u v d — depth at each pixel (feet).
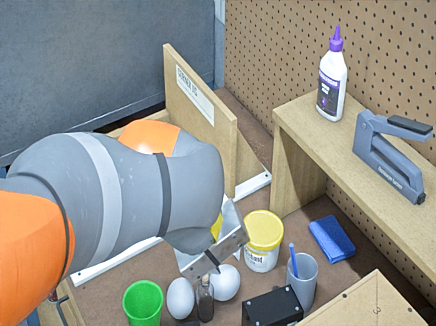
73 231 1.975
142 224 2.384
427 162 3.900
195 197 2.562
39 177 1.909
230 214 3.217
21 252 1.673
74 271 2.162
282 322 3.878
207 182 2.631
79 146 2.190
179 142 2.717
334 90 4.060
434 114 3.767
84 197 2.069
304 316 4.185
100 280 4.391
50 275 1.842
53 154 2.081
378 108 4.210
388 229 3.503
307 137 4.073
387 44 3.970
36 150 2.116
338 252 4.522
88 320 4.144
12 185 1.804
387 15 3.902
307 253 4.596
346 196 4.817
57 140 2.179
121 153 2.340
